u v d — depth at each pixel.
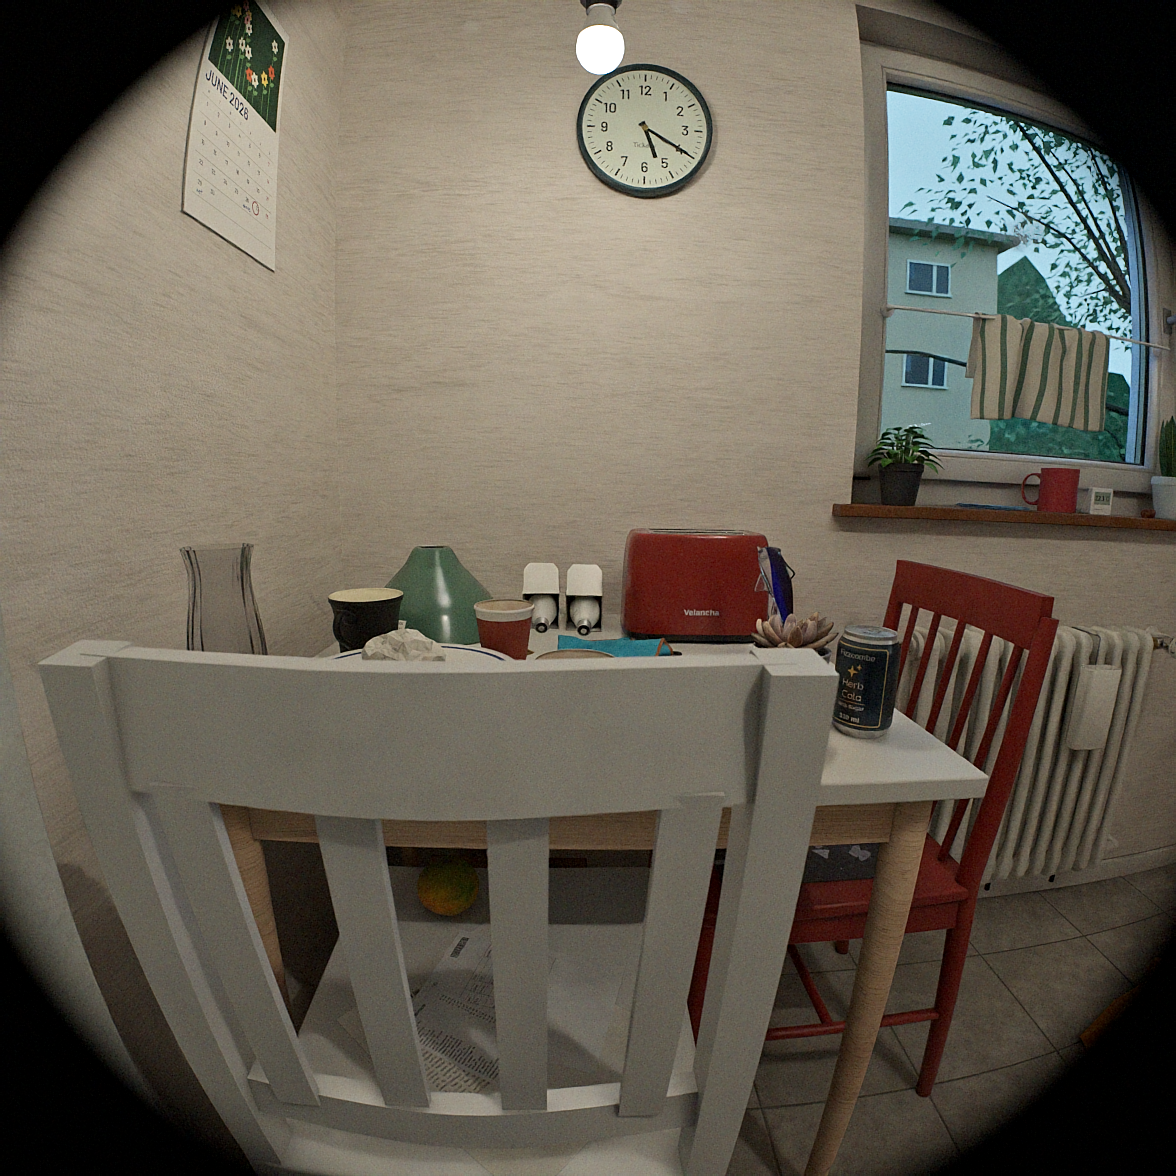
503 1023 0.346
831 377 1.159
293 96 0.851
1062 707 1.198
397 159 1.064
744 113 1.063
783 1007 1.091
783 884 0.320
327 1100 0.374
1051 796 1.202
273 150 0.809
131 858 0.300
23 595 0.447
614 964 0.663
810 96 1.058
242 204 0.747
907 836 0.575
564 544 1.206
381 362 1.133
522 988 0.336
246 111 0.717
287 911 0.932
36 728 0.457
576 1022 0.580
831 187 1.092
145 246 0.570
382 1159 0.421
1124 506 1.342
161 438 0.631
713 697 0.292
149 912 0.312
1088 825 1.225
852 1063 0.637
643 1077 0.368
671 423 1.168
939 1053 0.839
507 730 0.279
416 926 0.715
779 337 1.143
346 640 0.797
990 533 1.224
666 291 1.123
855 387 1.164
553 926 0.726
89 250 0.487
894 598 1.089
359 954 0.324
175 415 0.654
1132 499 1.339
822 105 1.061
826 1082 0.918
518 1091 0.369
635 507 1.196
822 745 0.294
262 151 0.779
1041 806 1.241
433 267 1.104
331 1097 0.373
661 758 0.294
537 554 1.208
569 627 1.086
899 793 0.533
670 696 0.288
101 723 0.276
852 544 1.221
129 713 0.283
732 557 0.972
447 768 0.280
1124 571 1.248
